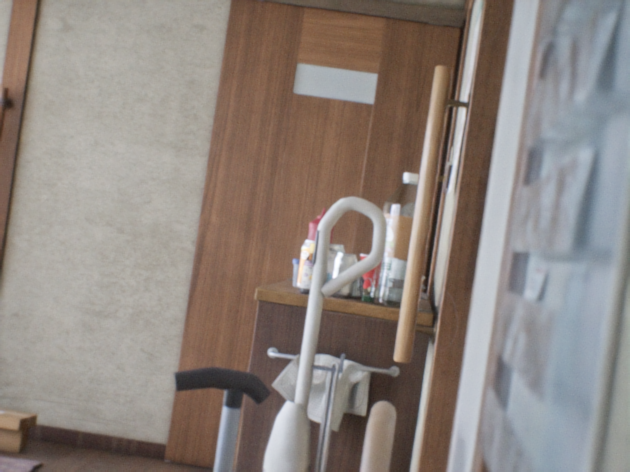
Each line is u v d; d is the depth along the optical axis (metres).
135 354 6.504
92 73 6.527
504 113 2.145
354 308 3.658
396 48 6.371
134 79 6.514
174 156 6.499
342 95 7.935
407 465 3.646
